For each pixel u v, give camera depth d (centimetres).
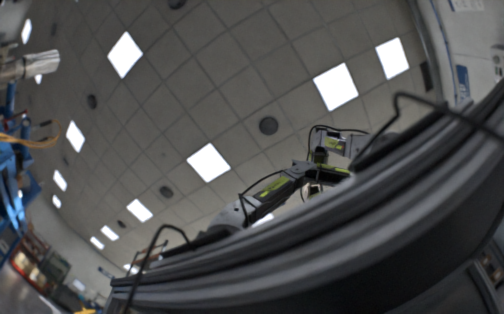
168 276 23.1
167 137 274.0
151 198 340.2
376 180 17.6
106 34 175.0
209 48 210.0
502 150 7.7
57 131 249.8
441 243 22.3
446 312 37.8
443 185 11.7
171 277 22.6
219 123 265.4
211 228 35.6
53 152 276.8
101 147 277.9
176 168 303.7
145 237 414.3
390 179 15.0
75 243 424.9
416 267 26.2
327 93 242.5
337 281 23.3
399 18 169.6
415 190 13.2
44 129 241.5
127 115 250.7
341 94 242.3
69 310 237.7
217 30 197.6
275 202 50.8
